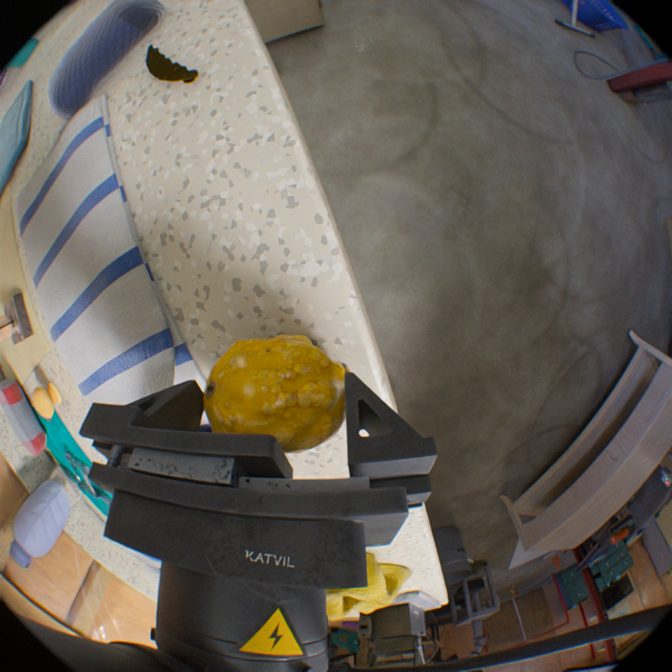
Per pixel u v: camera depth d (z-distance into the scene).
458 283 0.982
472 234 0.913
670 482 0.777
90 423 0.077
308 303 0.158
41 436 0.220
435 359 1.096
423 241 0.936
